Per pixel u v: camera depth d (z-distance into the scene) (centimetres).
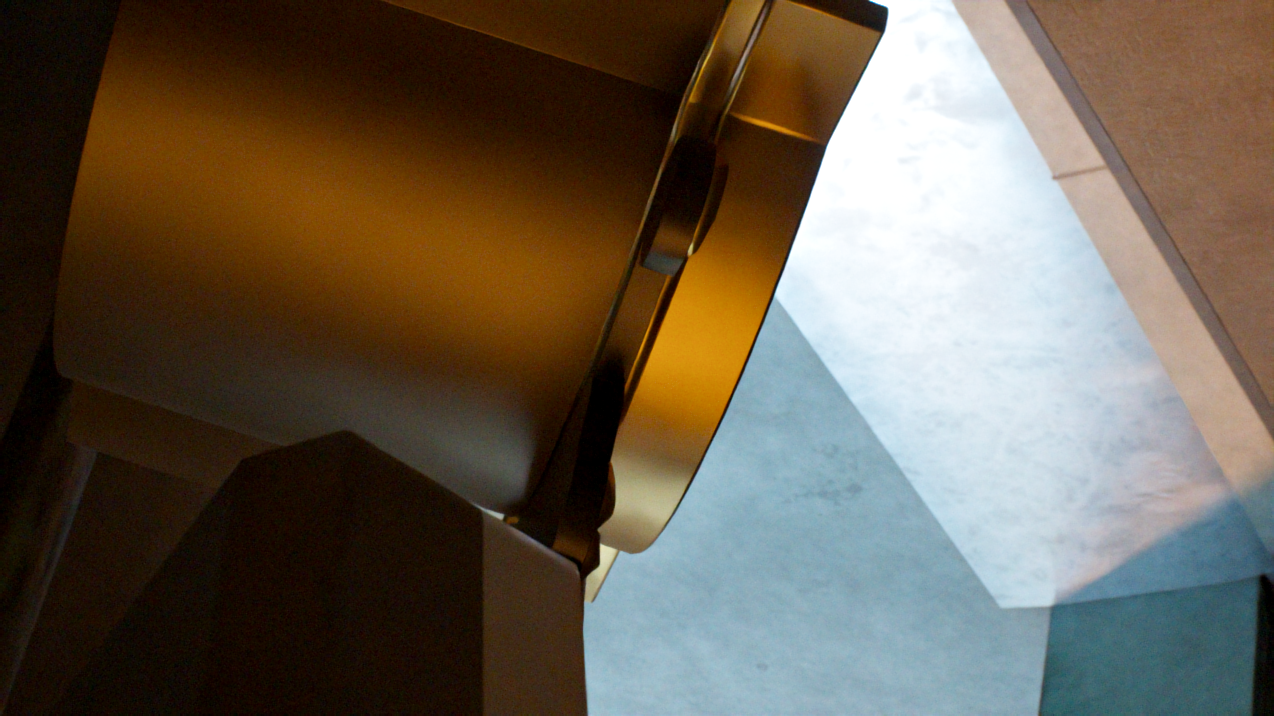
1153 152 187.8
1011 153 191.3
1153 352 206.7
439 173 19.3
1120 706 227.0
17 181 98.6
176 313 20.4
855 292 207.3
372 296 19.9
